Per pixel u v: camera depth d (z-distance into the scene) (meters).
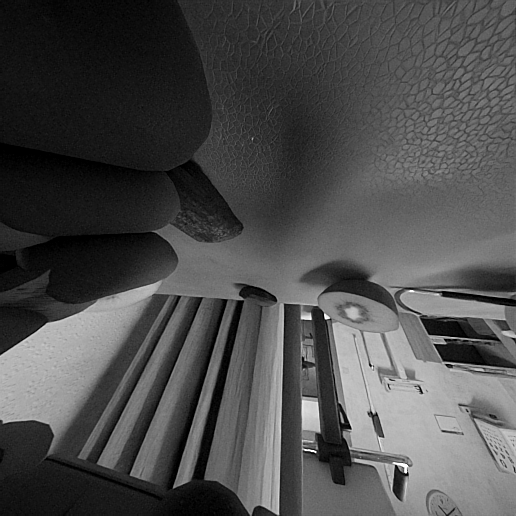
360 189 0.055
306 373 6.045
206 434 0.269
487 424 1.576
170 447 0.225
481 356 2.103
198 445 0.221
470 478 1.482
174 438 0.232
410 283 0.127
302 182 0.054
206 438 0.268
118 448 0.215
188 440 0.215
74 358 0.242
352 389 1.933
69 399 0.240
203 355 0.306
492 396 1.856
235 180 0.056
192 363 0.285
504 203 0.055
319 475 0.388
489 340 1.941
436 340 1.992
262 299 0.172
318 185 0.055
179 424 0.242
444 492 1.436
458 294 0.122
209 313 0.346
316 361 0.562
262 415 0.227
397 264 0.101
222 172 0.053
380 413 1.787
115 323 0.300
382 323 0.106
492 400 1.833
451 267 0.098
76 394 0.248
